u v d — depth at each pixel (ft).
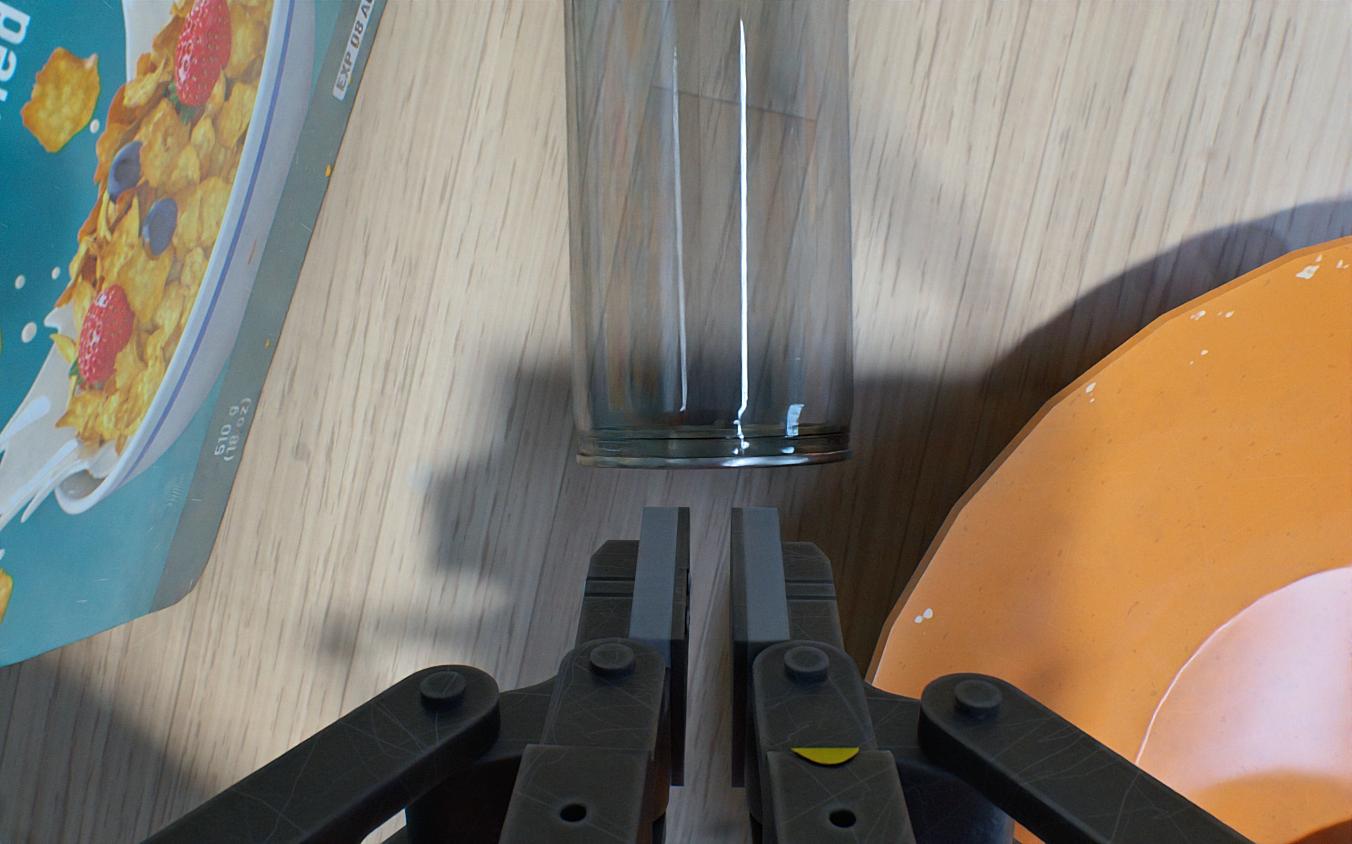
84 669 1.068
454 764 0.443
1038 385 0.996
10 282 0.659
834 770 0.396
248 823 0.400
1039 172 0.989
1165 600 0.954
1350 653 0.959
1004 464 0.797
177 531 0.970
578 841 0.368
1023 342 0.995
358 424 1.041
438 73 1.025
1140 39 0.980
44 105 0.637
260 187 0.910
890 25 0.995
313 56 0.924
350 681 1.049
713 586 1.022
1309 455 0.908
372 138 1.031
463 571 1.038
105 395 0.794
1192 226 0.982
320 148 0.992
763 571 0.544
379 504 1.042
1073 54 0.984
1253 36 0.973
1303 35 0.970
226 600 1.056
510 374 1.029
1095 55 0.983
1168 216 0.983
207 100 0.794
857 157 1.000
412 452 1.038
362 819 0.412
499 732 0.463
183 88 0.761
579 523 1.029
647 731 0.440
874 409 1.007
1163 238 0.984
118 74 0.690
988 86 0.990
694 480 1.020
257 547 1.052
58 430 0.754
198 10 0.748
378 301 1.036
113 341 0.781
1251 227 0.978
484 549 1.036
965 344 0.999
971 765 0.433
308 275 1.040
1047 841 0.410
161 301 0.823
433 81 1.025
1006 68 0.989
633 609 0.517
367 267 1.035
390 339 1.036
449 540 1.038
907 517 1.008
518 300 1.026
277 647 1.053
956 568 0.821
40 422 0.732
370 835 1.053
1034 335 0.994
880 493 1.009
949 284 0.998
